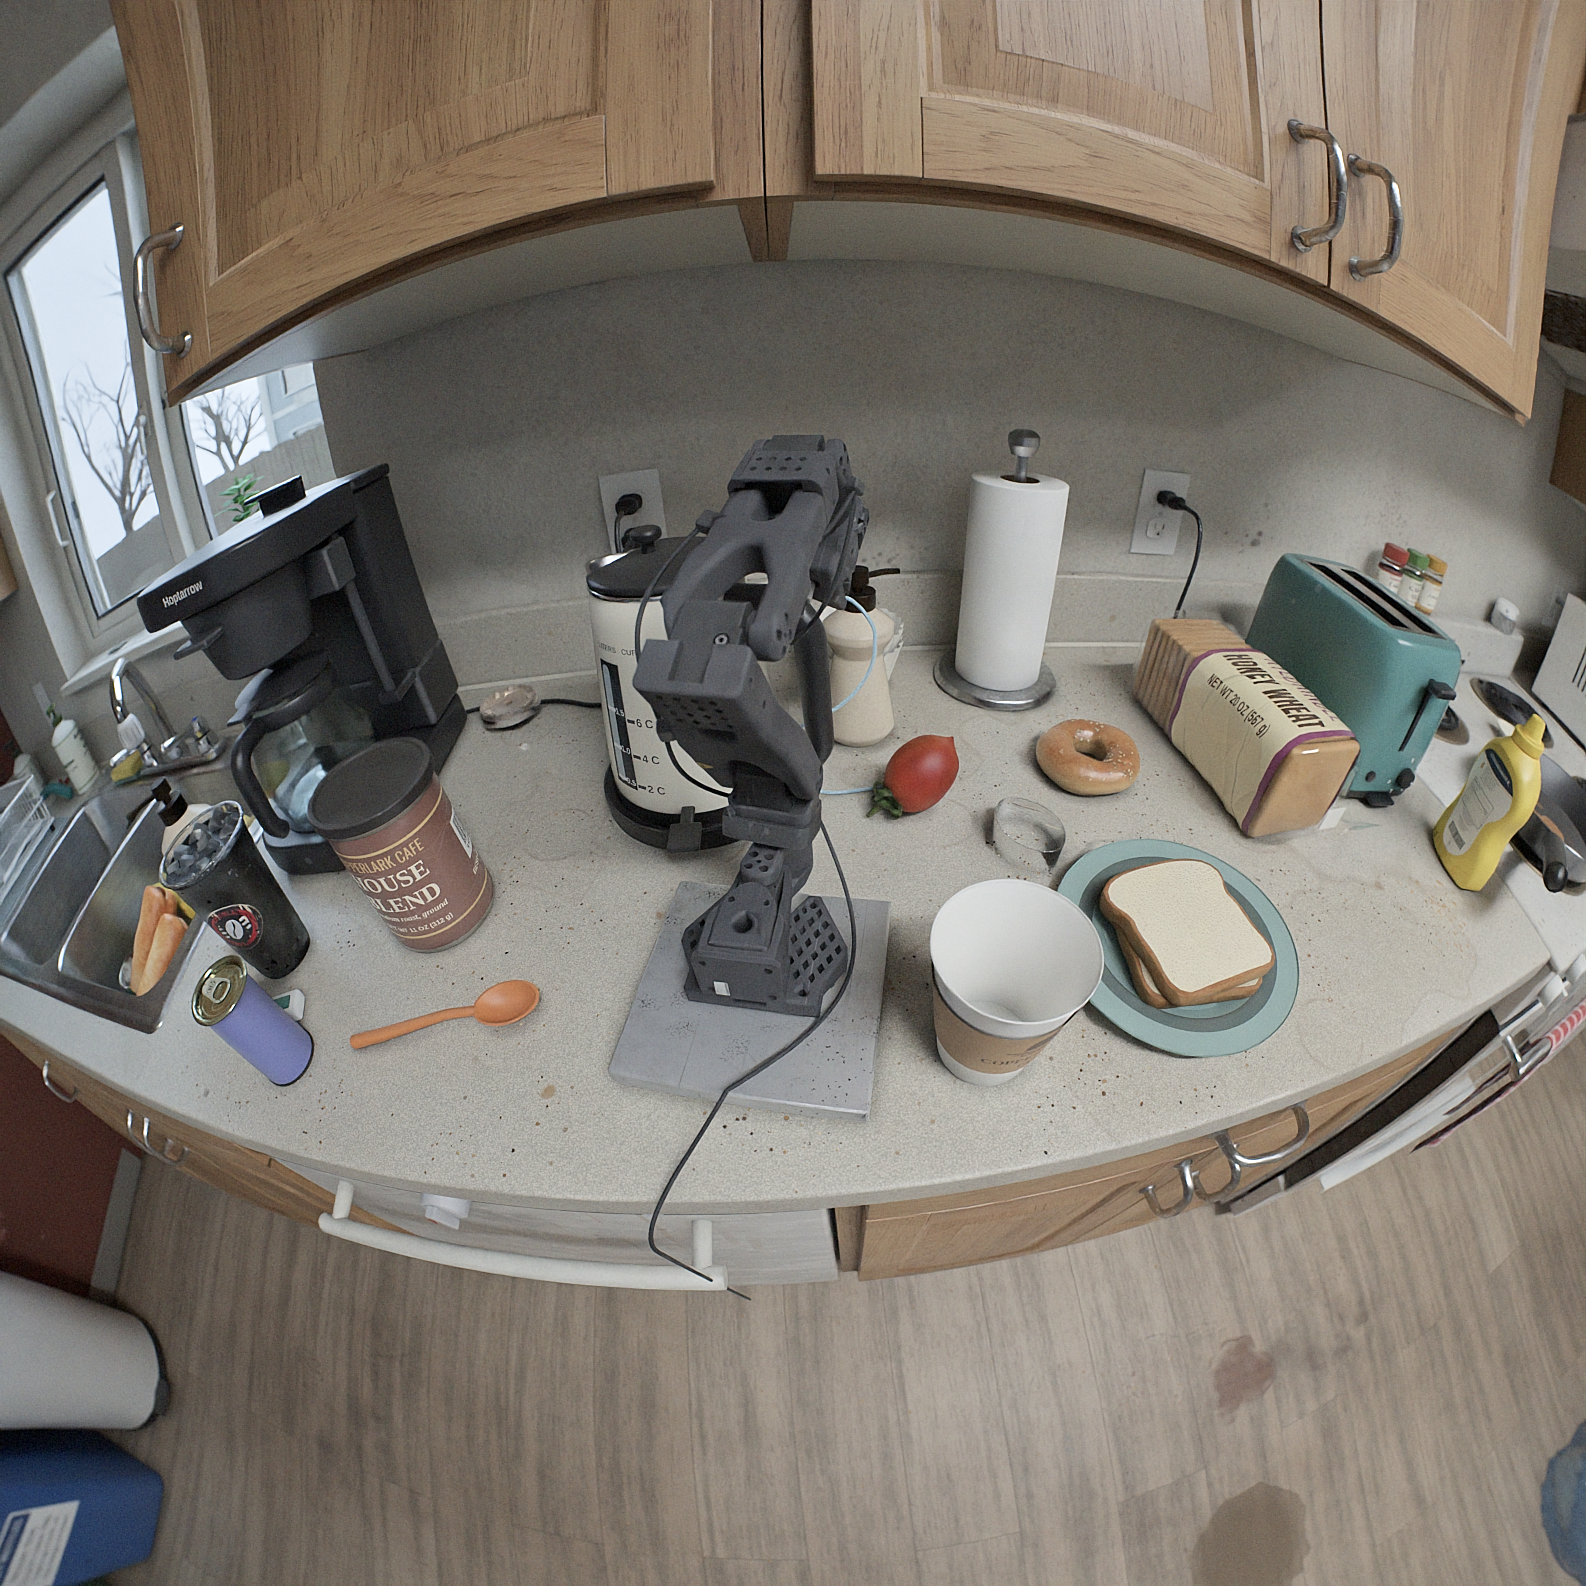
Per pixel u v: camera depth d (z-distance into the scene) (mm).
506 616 681
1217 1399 646
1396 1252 754
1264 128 165
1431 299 220
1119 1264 908
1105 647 781
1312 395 562
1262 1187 829
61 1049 256
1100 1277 894
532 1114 331
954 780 515
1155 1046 359
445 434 542
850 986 387
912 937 437
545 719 668
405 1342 723
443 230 204
